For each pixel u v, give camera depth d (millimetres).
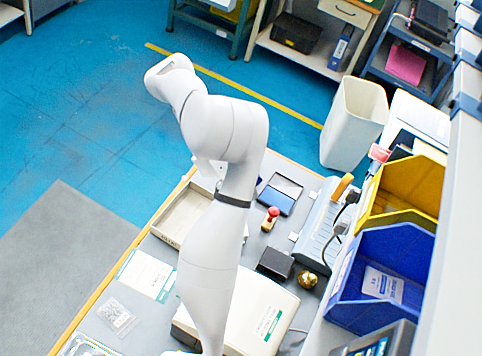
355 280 657
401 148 748
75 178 2170
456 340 239
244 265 1128
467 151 369
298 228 1247
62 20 3058
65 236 1942
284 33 3019
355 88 2544
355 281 656
